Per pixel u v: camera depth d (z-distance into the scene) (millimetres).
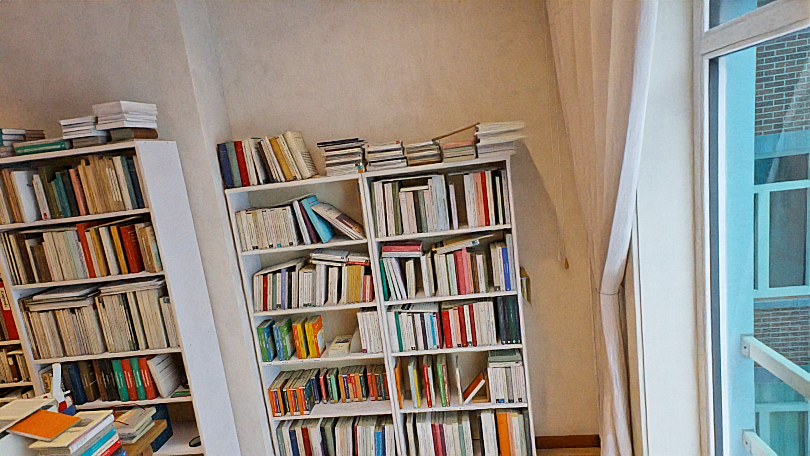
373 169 2293
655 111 1672
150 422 2139
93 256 2148
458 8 2332
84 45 2270
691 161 1691
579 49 1782
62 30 2268
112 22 2234
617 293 1955
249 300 2499
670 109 1666
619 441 2005
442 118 2441
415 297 2429
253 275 2572
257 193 2601
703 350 1773
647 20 1287
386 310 2475
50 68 2311
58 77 2315
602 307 1970
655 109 1671
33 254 2181
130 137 2047
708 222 1665
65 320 2231
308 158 2416
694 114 1652
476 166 2441
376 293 2412
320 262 2429
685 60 1631
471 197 2271
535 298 2570
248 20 2456
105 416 1830
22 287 2213
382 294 2411
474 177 2253
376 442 2585
